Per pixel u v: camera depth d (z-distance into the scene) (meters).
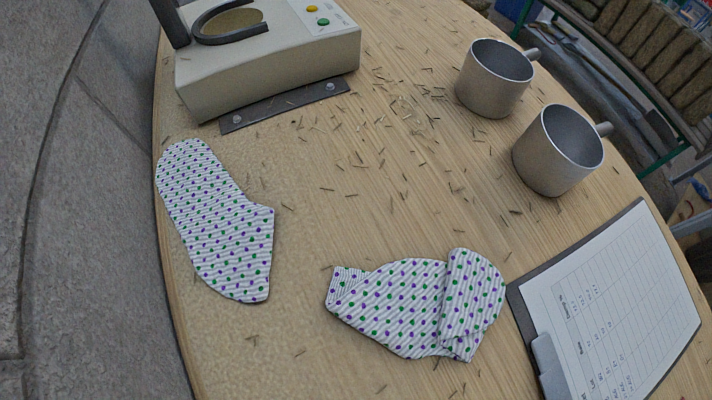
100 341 0.127
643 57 0.952
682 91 0.807
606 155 0.307
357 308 0.215
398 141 0.310
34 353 0.076
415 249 0.253
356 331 0.219
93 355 0.115
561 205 0.271
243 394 0.191
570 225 0.259
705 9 1.970
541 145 0.242
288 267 0.245
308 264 0.247
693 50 0.677
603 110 1.536
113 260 0.177
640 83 0.980
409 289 0.227
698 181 1.004
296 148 0.306
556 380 0.177
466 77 0.311
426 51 0.389
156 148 0.311
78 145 0.171
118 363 0.132
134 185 0.251
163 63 0.398
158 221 0.265
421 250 0.252
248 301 0.224
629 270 0.225
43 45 0.134
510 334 0.211
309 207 0.273
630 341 0.187
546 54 1.811
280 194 0.280
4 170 0.092
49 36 0.142
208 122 0.327
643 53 0.943
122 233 0.203
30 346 0.076
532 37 1.913
